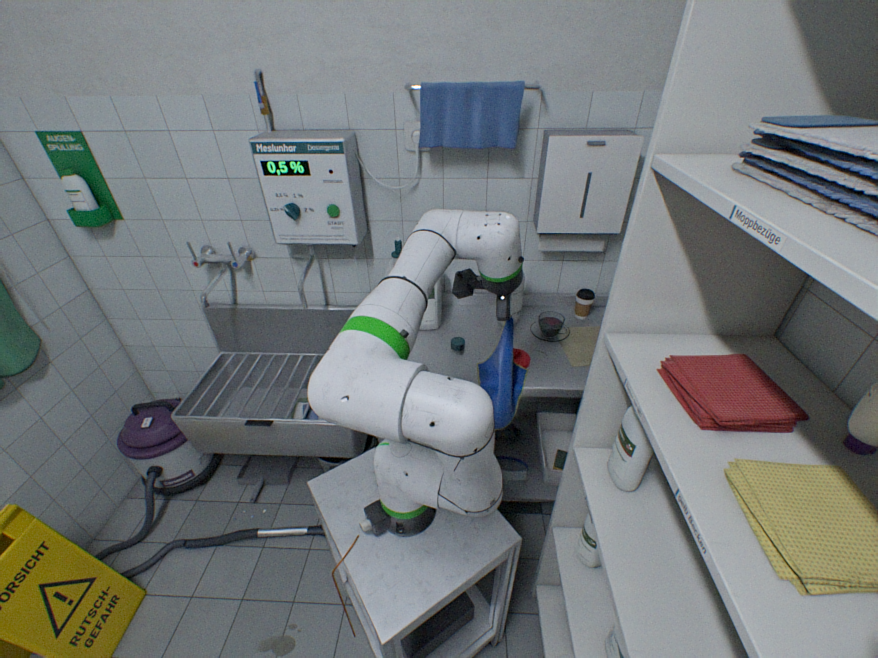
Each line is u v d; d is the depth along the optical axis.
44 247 1.529
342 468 1.205
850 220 0.383
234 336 1.787
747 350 0.777
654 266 0.740
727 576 0.452
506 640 1.445
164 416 1.784
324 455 1.612
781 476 0.531
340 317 1.700
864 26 0.530
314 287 1.658
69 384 1.637
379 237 1.518
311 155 1.230
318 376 0.615
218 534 1.771
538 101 1.236
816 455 0.581
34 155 1.403
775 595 0.436
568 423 1.892
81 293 1.682
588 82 1.201
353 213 1.331
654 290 0.769
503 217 0.824
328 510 1.097
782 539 0.464
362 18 1.139
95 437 1.759
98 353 1.766
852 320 0.656
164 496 1.924
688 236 0.705
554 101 1.234
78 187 1.399
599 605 1.087
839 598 0.433
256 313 1.709
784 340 0.793
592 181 1.242
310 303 1.704
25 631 1.202
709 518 0.507
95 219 1.446
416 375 0.600
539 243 1.427
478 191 1.401
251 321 1.735
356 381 0.590
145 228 1.542
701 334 0.822
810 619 0.418
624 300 0.785
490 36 1.148
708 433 0.616
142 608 1.542
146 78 1.250
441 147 1.325
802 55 0.551
